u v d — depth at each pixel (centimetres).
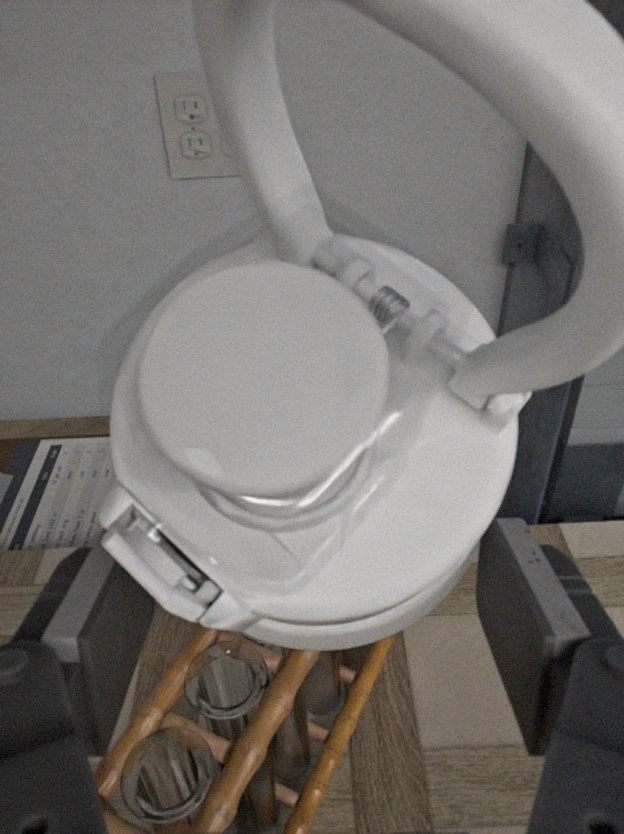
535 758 47.6
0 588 60.9
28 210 82.2
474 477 10.3
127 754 30.7
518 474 96.0
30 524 82.6
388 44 71.7
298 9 69.5
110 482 87.7
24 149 77.7
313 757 48.3
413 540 10.0
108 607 10.6
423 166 79.8
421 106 75.7
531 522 97.1
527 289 87.1
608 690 8.5
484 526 10.2
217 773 47.7
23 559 63.4
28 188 80.6
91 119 75.8
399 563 9.9
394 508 10.2
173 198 81.7
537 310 89.1
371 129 77.1
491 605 12.5
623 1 58.7
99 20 69.8
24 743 7.8
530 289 87.1
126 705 51.9
